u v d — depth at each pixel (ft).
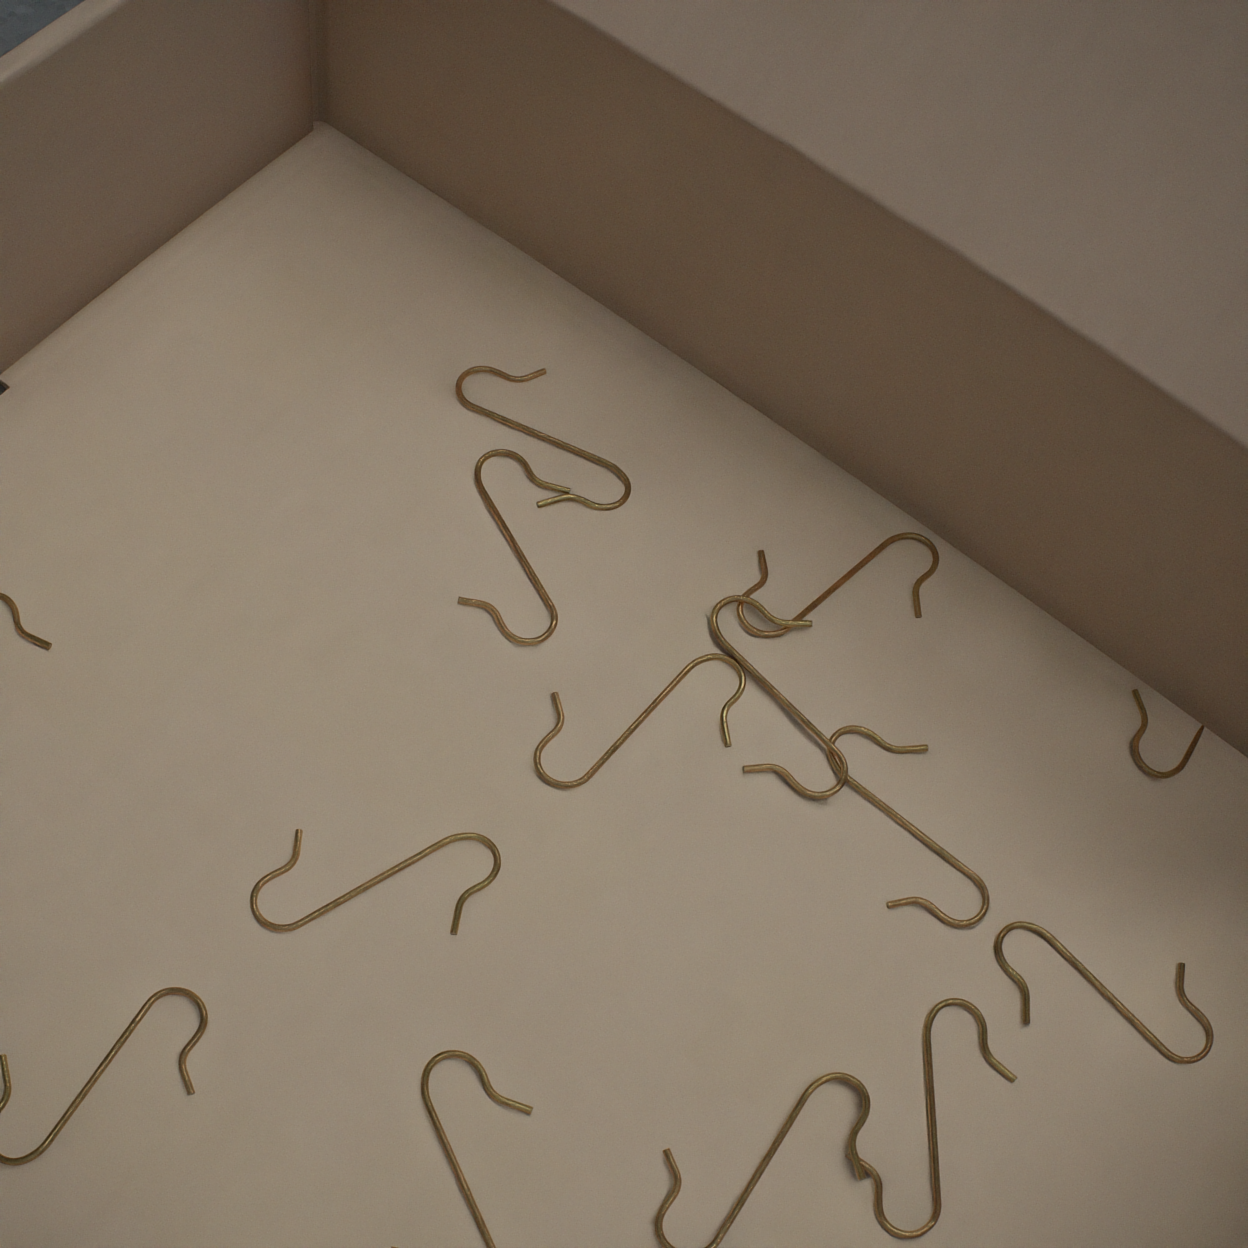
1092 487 1.085
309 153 1.338
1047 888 1.100
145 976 1.018
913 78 1.020
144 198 1.225
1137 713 1.167
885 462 1.203
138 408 1.209
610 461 1.219
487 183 1.276
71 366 1.221
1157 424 1.011
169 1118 0.979
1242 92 0.952
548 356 1.262
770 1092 1.021
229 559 1.158
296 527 1.175
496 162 1.252
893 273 1.072
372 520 1.183
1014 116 1.002
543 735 1.119
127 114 1.150
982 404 1.100
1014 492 1.137
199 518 1.171
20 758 1.076
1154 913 1.098
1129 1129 1.027
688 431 1.242
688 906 1.073
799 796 1.115
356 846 1.071
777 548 1.202
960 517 1.191
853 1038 1.041
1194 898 1.105
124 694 1.104
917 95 1.021
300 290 1.271
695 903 1.074
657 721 1.131
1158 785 1.142
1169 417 1.001
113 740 1.088
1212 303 0.974
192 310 1.254
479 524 1.189
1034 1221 0.996
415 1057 1.012
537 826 1.089
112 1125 0.973
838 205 1.061
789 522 1.213
